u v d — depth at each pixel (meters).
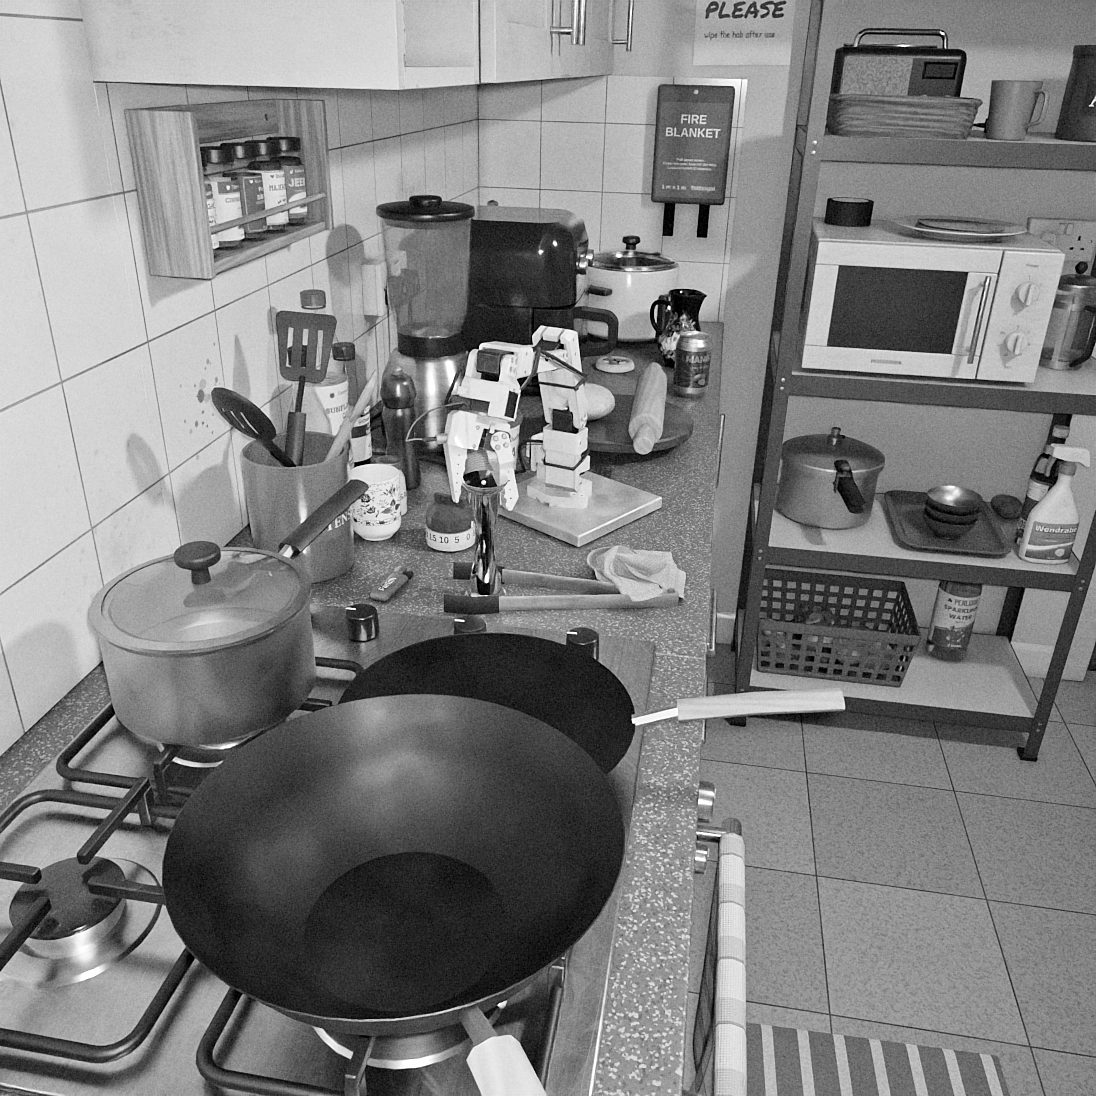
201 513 1.185
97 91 0.916
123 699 0.811
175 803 0.814
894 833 2.109
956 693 2.378
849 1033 1.670
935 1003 1.727
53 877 0.705
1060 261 1.866
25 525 0.875
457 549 1.250
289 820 0.685
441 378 1.514
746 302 2.380
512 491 1.103
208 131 1.101
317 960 0.620
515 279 1.736
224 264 1.057
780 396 2.063
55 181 0.871
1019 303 1.911
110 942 0.681
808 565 2.222
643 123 2.240
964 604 2.421
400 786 0.725
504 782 0.714
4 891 0.725
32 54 0.827
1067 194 2.160
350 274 1.592
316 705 0.875
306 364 1.208
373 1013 0.581
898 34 1.989
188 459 1.143
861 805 2.187
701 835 1.070
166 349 1.074
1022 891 1.968
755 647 2.547
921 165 2.185
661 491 1.445
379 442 1.604
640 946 0.700
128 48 0.890
